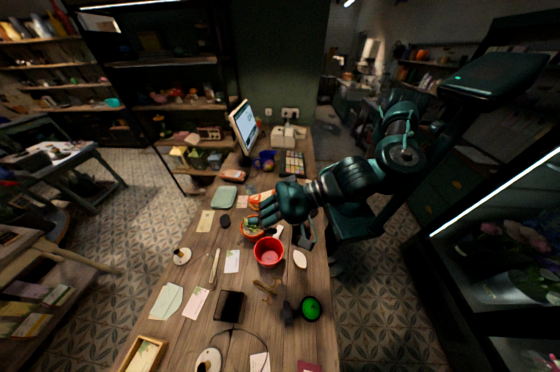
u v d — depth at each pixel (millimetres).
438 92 374
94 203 1733
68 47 2016
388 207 665
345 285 1285
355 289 1260
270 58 1164
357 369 909
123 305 1133
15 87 2284
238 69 1234
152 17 1013
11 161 1119
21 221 1100
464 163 1219
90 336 985
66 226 1348
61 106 2412
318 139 3262
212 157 1604
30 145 2309
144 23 1039
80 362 889
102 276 1279
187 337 414
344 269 1385
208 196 831
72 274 1095
